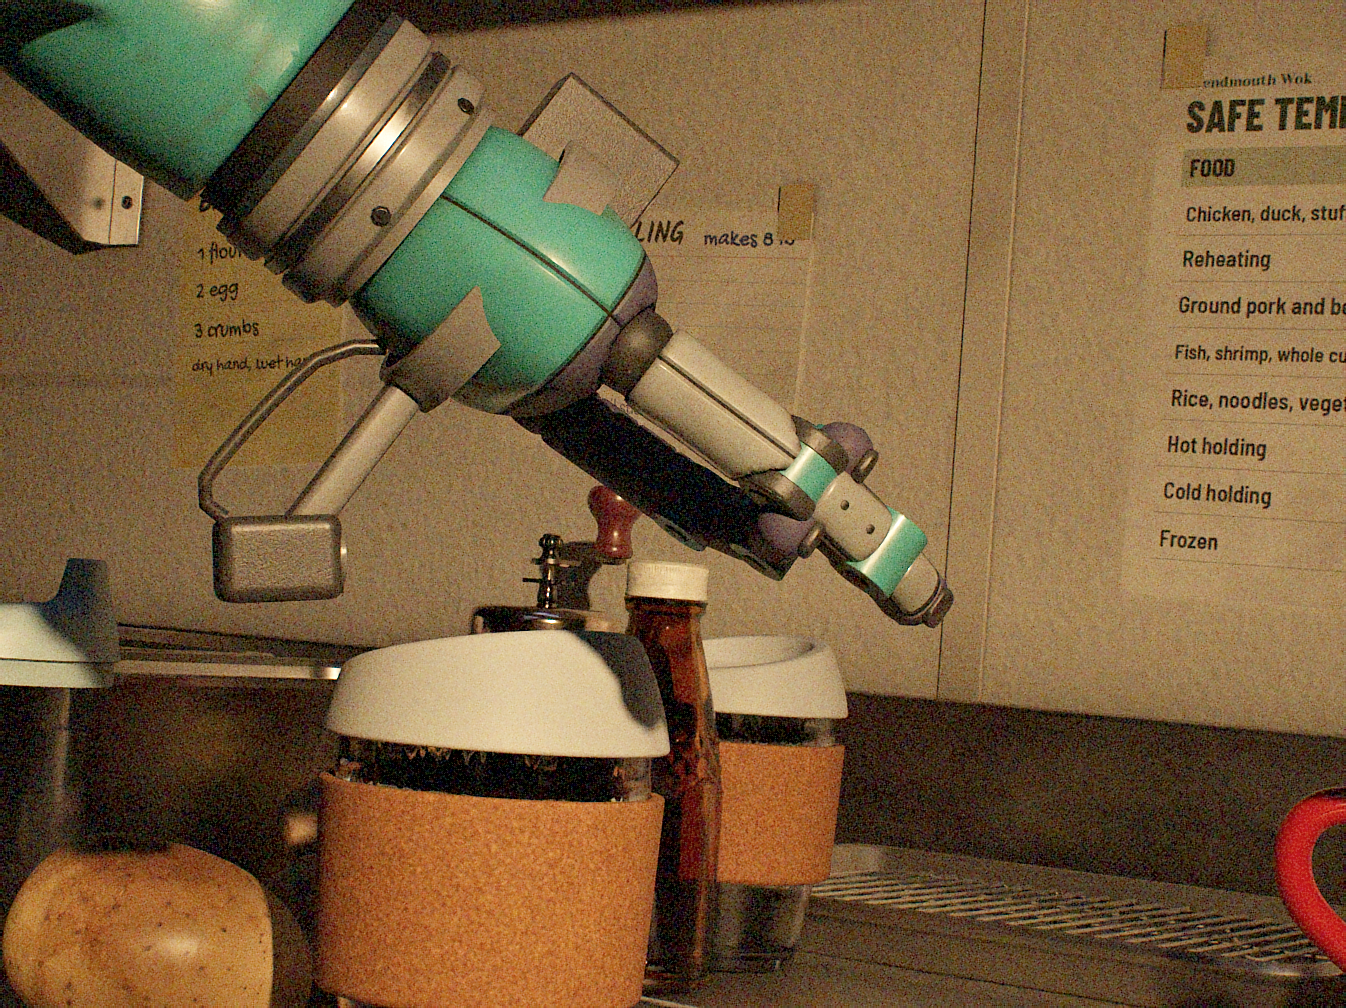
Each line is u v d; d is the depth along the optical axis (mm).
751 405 513
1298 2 1264
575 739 605
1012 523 1333
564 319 503
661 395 511
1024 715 1286
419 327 515
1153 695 1278
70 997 667
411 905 601
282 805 843
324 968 619
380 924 604
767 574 542
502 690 603
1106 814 1255
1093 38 1328
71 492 1757
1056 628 1313
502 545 1530
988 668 1334
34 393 1787
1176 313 1285
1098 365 1311
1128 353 1302
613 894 614
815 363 1412
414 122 505
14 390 1800
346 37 506
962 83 1372
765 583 1419
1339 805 801
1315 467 1235
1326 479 1232
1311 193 1248
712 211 1461
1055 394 1324
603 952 612
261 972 676
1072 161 1330
